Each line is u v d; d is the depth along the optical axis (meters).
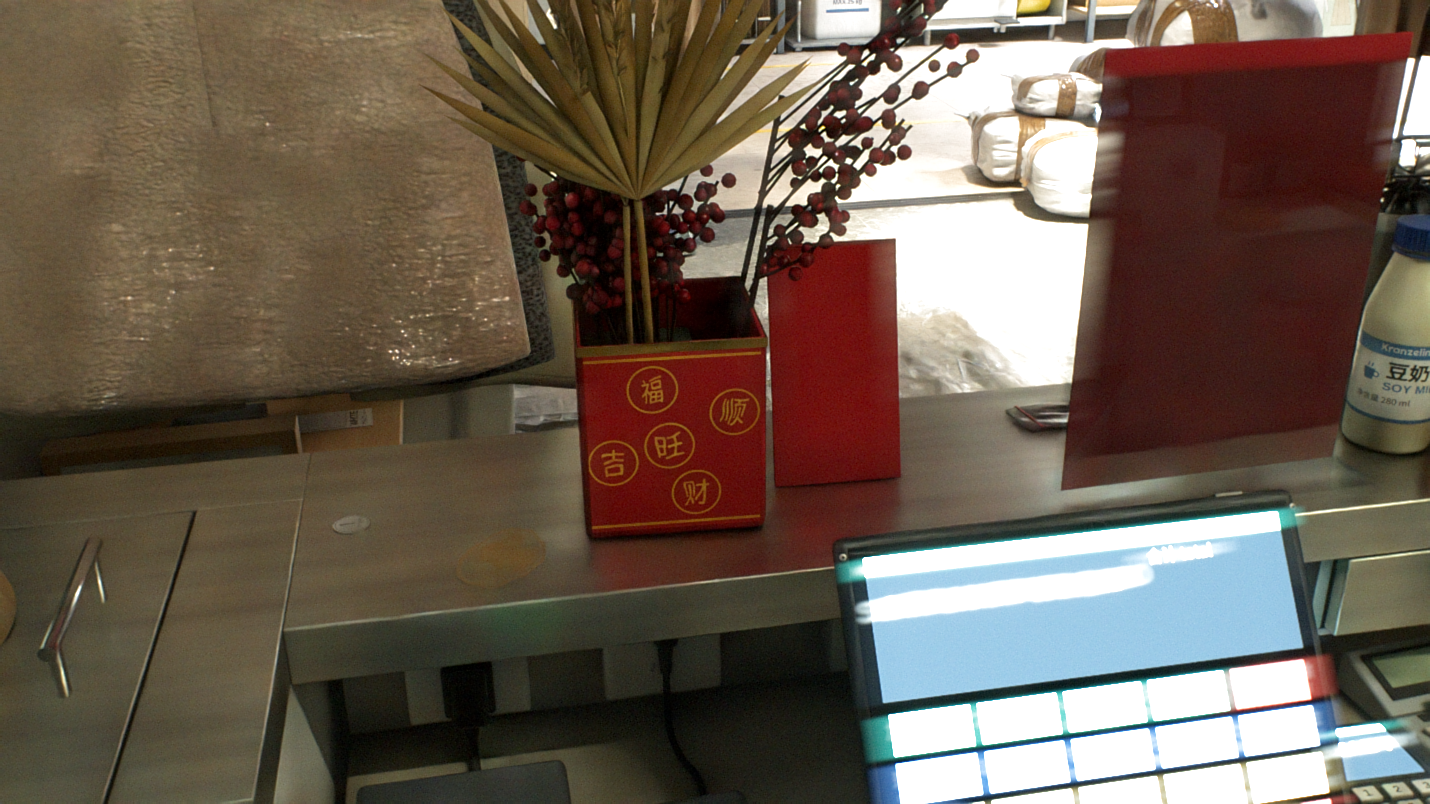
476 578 0.855
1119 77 0.830
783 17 7.834
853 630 0.787
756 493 0.897
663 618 0.854
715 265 4.486
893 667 0.784
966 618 0.796
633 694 1.008
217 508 0.941
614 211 0.854
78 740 0.713
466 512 0.932
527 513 0.930
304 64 1.104
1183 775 0.797
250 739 0.713
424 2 1.105
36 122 1.077
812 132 0.906
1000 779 0.780
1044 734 0.789
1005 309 4.090
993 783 0.779
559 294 1.356
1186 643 0.814
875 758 0.774
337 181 1.145
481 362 1.226
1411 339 0.959
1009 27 8.702
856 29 8.088
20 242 1.105
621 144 0.790
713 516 0.900
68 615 0.754
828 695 1.055
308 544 0.895
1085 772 0.788
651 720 1.029
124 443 1.447
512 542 0.893
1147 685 0.805
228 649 0.787
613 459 0.874
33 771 0.691
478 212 1.179
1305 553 0.934
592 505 0.885
